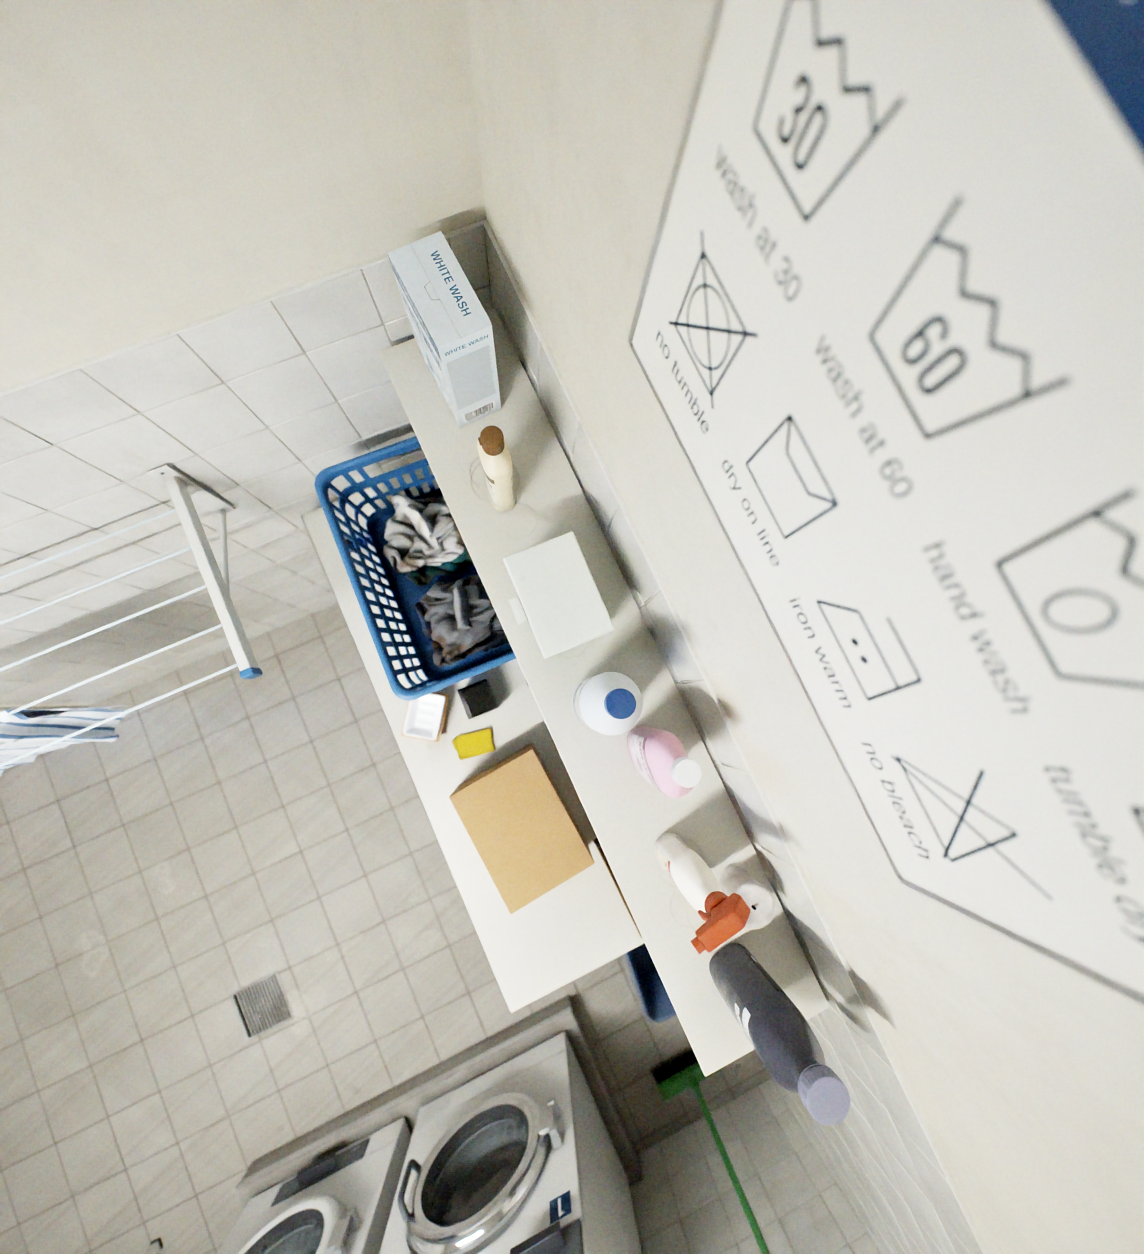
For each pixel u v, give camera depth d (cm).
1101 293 18.5
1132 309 17.9
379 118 65.0
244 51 54.3
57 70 50.0
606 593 92.2
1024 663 27.4
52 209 59.6
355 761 216.7
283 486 128.0
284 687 219.0
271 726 216.7
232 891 207.9
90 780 210.2
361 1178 168.5
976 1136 57.7
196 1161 195.4
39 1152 193.0
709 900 66.3
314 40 55.8
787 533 42.3
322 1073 201.4
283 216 70.9
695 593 67.8
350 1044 203.2
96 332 74.6
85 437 89.7
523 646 90.2
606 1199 151.6
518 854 115.3
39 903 203.6
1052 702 26.9
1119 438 19.8
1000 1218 61.0
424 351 87.3
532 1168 140.0
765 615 51.7
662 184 39.4
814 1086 58.6
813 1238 153.3
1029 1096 44.8
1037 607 25.5
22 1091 195.2
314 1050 202.3
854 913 63.3
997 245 20.8
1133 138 16.3
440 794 130.5
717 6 28.1
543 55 47.4
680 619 77.6
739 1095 208.4
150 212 63.9
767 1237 158.5
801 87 25.6
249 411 100.3
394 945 208.6
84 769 210.6
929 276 23.7
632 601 92.3
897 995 61.6
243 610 188.7
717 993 84.7
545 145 54.4
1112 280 18.1
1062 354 20.3
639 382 57.2
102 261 66.6
